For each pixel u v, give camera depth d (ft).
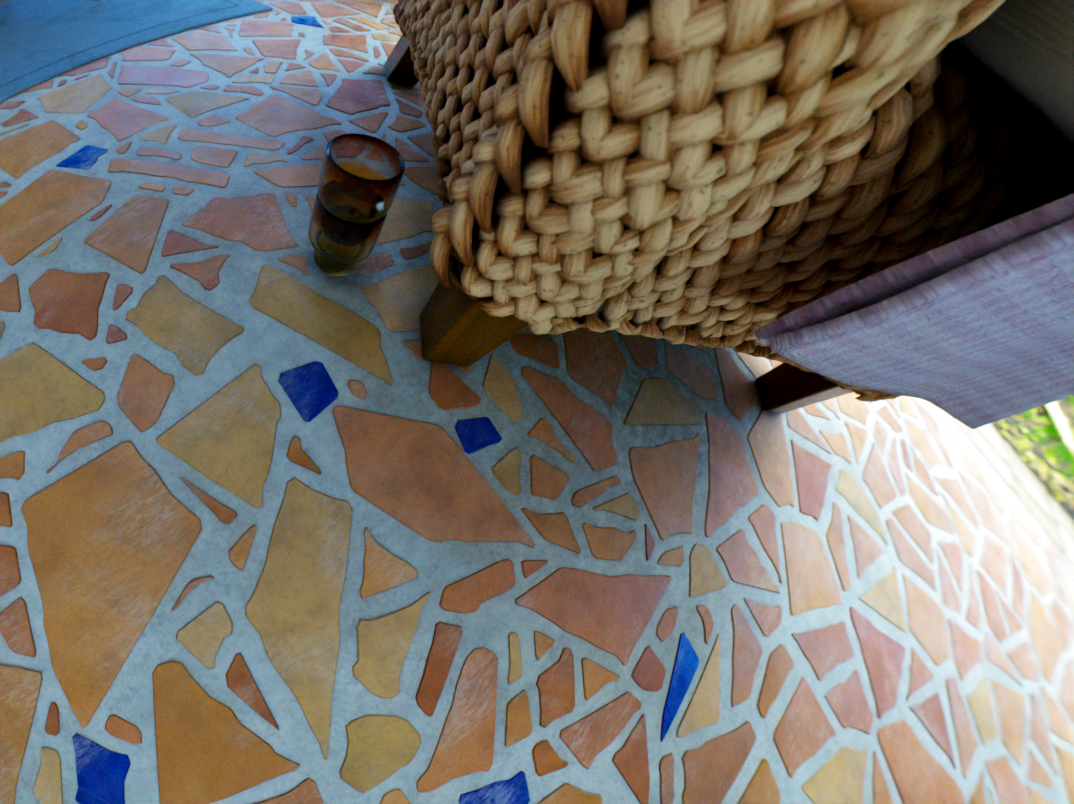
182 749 0.802
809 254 0.417
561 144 0.499
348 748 0.808
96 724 0.819
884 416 1.210
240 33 2.275
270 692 0.879
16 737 0.776
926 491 1.002
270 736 0.827
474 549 1.036
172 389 1.224
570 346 1.323
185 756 0.793
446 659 0.904
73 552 1.011
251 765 0.788
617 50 0.345
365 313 1.352
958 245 0.187
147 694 0.865
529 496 1.098
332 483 1.119
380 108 1.905
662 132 0.361
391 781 0.765
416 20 1.240
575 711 0.809
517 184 0.613
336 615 0.965
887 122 0.228
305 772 0.783
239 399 1.213
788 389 1.104
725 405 1.234
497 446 1.166
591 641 0.893
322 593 0.990
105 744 0.797
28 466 1.109
